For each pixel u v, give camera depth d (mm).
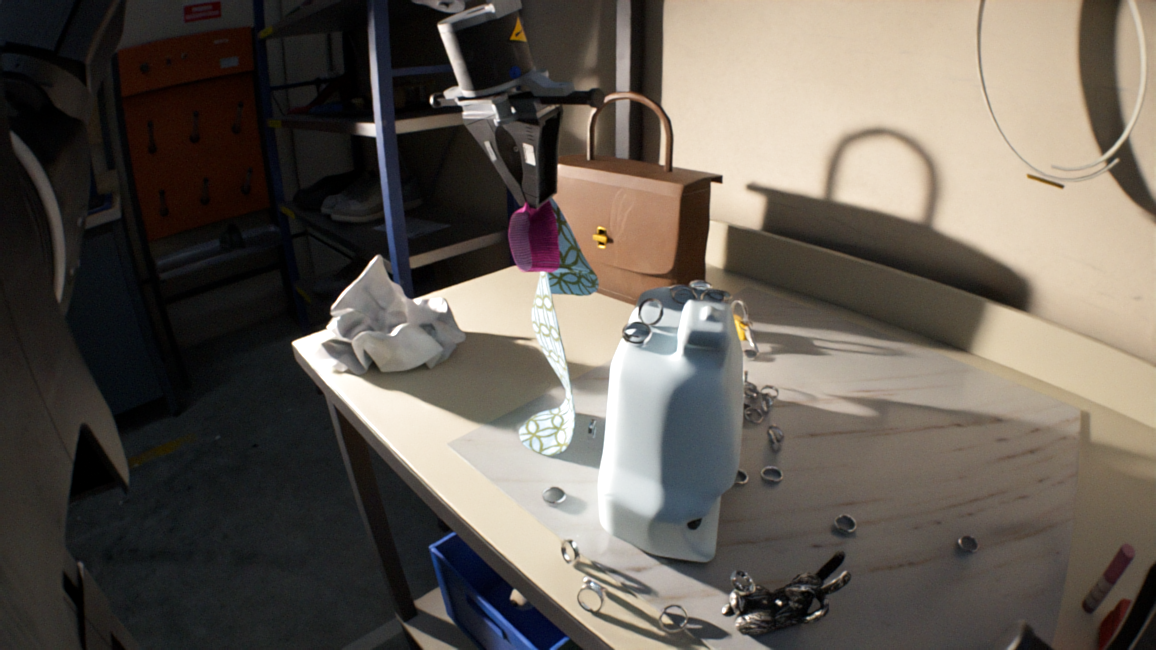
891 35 636
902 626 315
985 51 547
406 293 1183
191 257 2185
